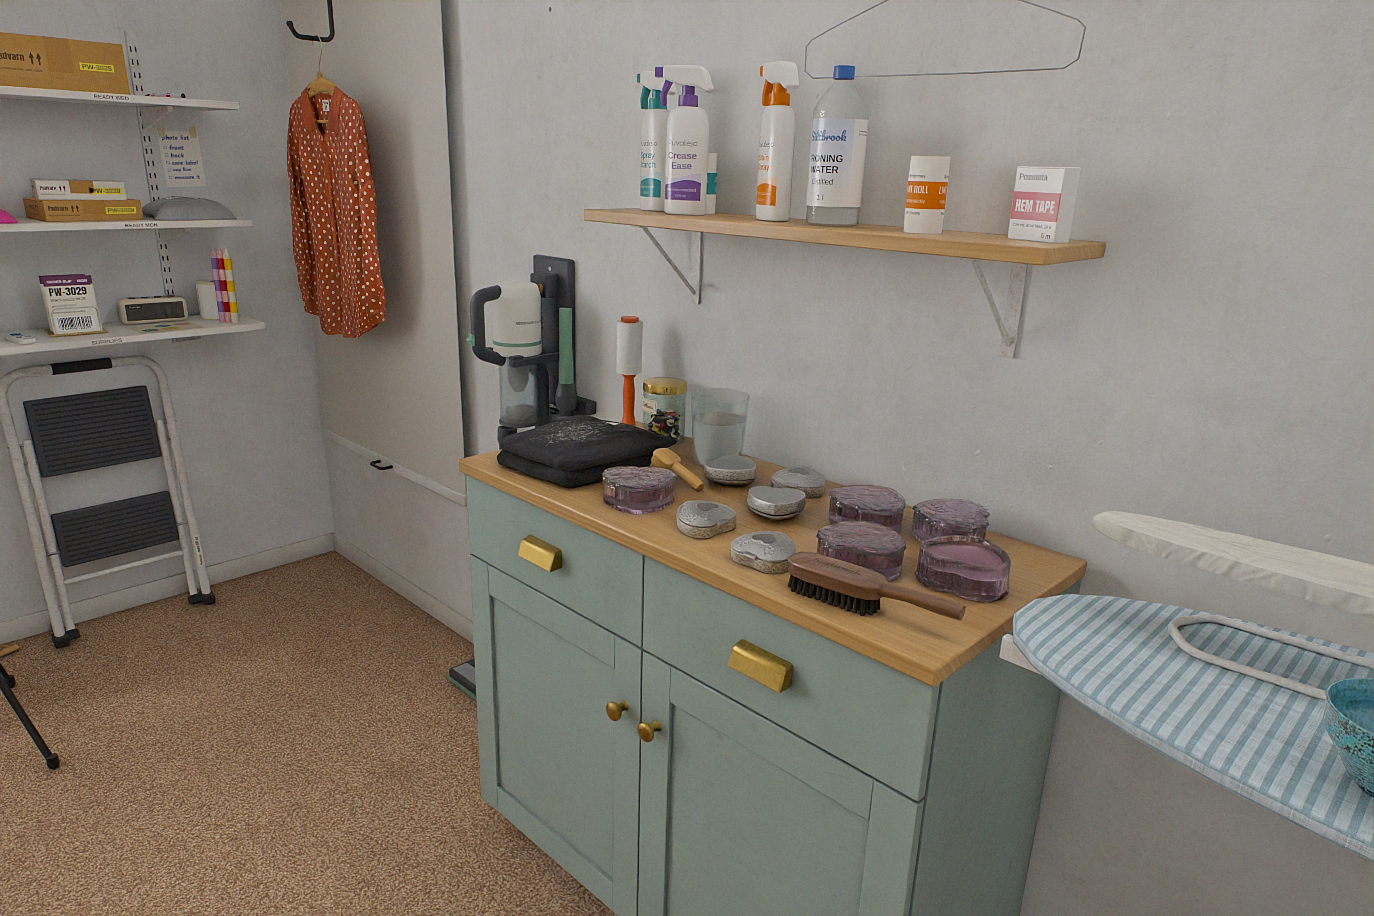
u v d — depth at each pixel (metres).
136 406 2.569
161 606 2.738
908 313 1.386
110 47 2.176
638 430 1.575
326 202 2.389
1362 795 0.700
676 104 1.632
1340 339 1.012
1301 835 1.146
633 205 1.764
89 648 2.500
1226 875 1.223
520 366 1.888
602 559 1.369
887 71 1.329
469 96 2.070
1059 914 1.417
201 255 2.637
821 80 1.411
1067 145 1.173
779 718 1.168
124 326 2.442
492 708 1.714
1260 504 1.101
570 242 1.922
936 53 1.271
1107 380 1.198
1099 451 1.224
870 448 1.487
